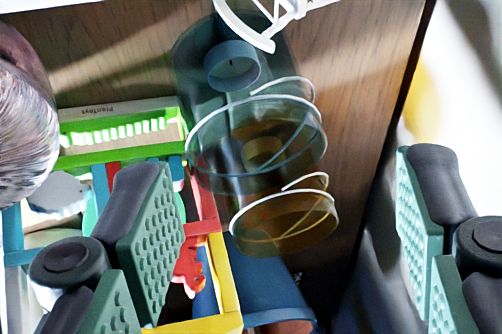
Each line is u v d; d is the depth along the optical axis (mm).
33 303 551
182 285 809
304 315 640
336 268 904
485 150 425
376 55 475
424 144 139
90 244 122
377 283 812
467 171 461
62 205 401
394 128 605
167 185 146
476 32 399
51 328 106
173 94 455
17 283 368
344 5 417
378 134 584
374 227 764
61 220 579
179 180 421
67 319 105
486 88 403
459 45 427
